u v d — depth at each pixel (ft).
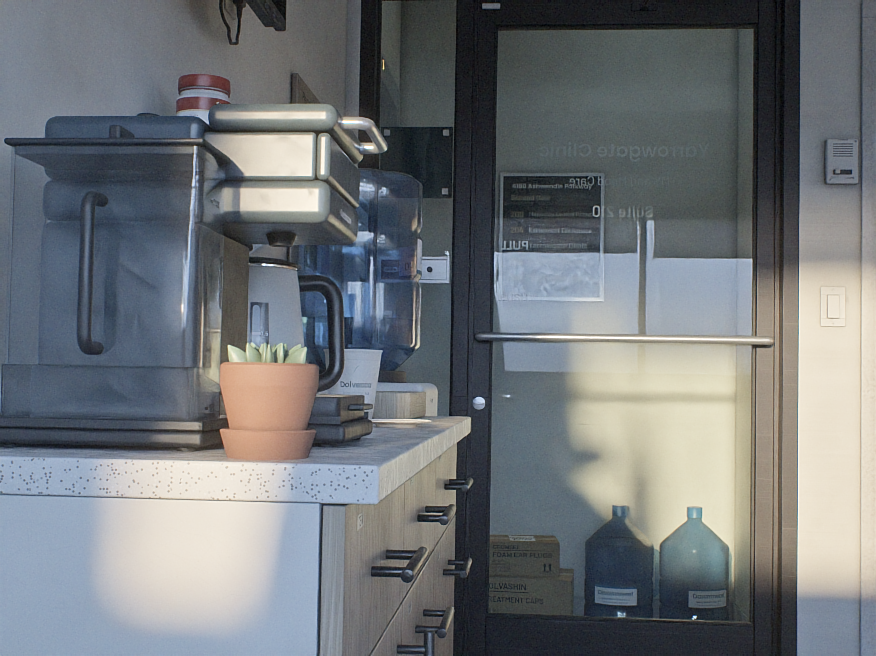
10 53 4.101
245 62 7.385
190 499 2.871
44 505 2.894
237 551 2.848
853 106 10.832
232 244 3.946
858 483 10.680
